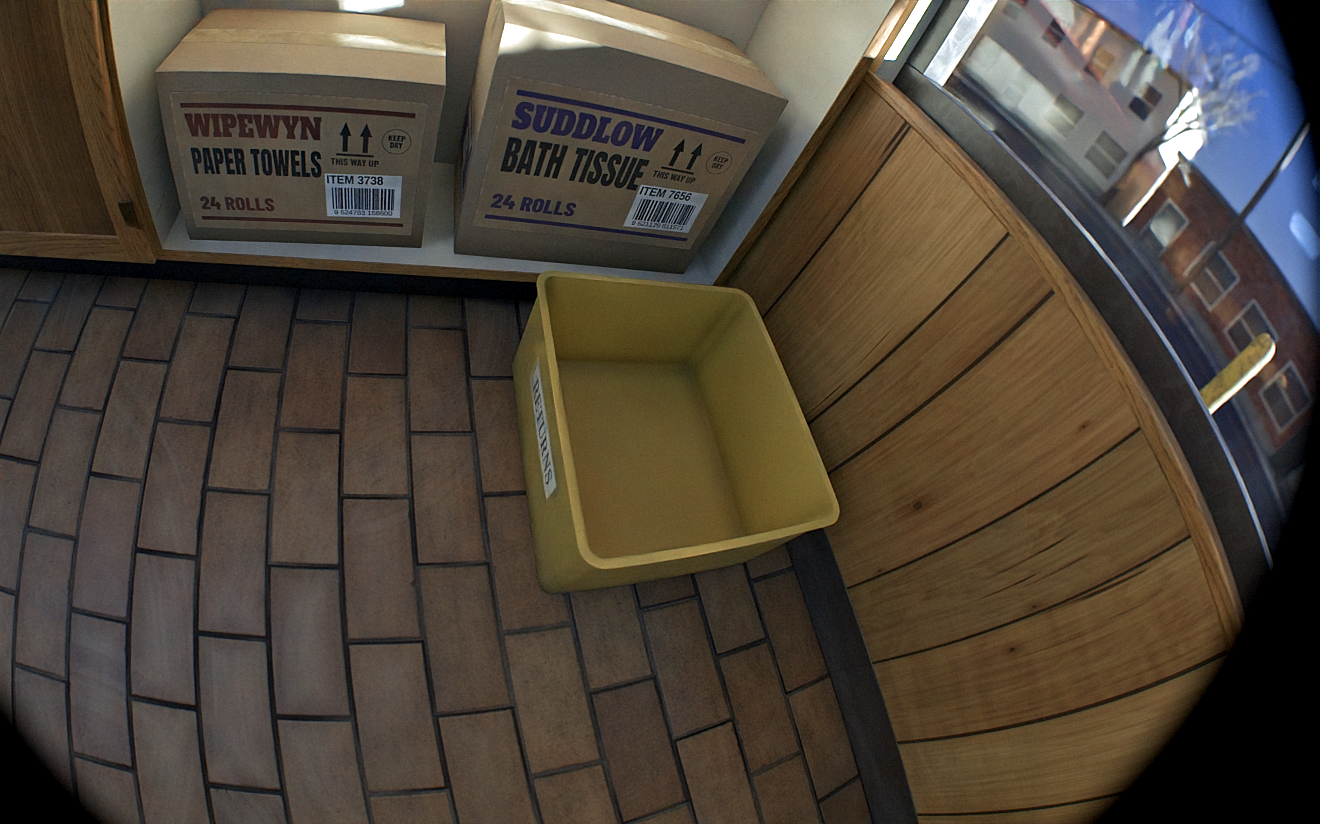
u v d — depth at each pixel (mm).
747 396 821
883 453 638
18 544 345
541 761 464
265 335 736
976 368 517
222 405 632
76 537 406
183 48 504
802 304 823
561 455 579
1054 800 230
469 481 707
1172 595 225
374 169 678
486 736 469
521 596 615
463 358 847
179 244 647
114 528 445
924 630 508
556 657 569
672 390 943
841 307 742
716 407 901
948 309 563
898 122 640
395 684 481
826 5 712
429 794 394
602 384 901
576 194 790
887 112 658
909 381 612
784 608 704
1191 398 279
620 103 680
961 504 507
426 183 723
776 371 760
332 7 694
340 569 556
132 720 298
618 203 821
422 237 802
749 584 721
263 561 520
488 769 439
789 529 568
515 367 838
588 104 672
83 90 392
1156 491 279
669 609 660
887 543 603
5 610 277
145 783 249
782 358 860
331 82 561
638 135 726
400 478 673
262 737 368
